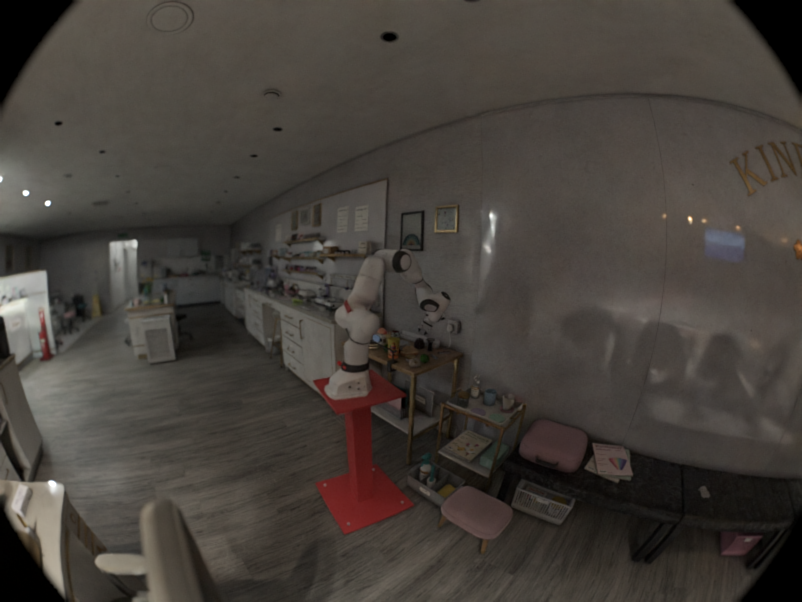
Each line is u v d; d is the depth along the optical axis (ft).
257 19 1.959
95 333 10.700
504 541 3.370
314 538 3.392
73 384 5.049
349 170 8.864
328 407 7.982
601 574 2.071
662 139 2.679
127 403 5.629
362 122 5.939
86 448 3.004
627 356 3.739
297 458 5.496
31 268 7.401
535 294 4.971
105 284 15.618
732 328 2.199
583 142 3.798
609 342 3.984
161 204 11.619
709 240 2.442
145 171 6.363
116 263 17.882
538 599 2.029
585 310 4.286
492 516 3.414
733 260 2.114
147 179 7.188
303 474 5.001
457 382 6.532
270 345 11.823
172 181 8.305
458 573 2.815
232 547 2.723
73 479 1.897
